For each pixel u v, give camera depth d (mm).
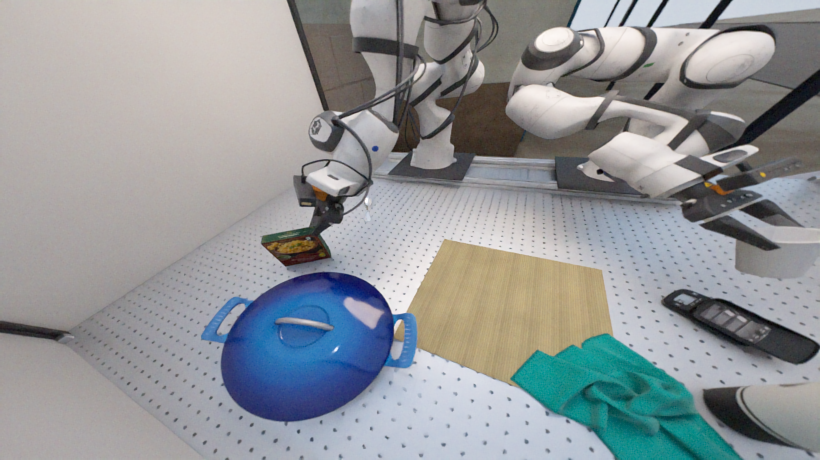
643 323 405
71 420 292
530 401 337
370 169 397
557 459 289
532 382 351
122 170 520
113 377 430
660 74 527
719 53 409
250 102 727
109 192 513
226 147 704
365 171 408
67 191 461
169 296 573
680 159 383
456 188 834
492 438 310
